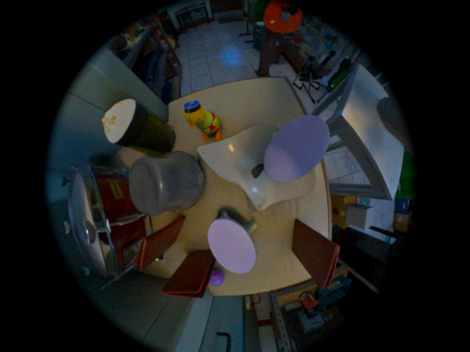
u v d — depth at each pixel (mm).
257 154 178
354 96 130
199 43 1086
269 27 328
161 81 603
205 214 190
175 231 169
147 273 207
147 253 99
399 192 427
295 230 167
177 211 196
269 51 620
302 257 131
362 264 405
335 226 832
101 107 86
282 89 178
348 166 856
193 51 1087
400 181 417
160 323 76
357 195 246
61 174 124
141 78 497
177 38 1128
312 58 482
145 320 73
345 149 861
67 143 84
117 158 220
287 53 806
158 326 70
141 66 512
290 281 170
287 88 177
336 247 71
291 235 174
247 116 185
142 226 179
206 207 190
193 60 1075
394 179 112
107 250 89
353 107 132
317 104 900
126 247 124
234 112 188
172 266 197
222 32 1051
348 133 155
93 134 120
